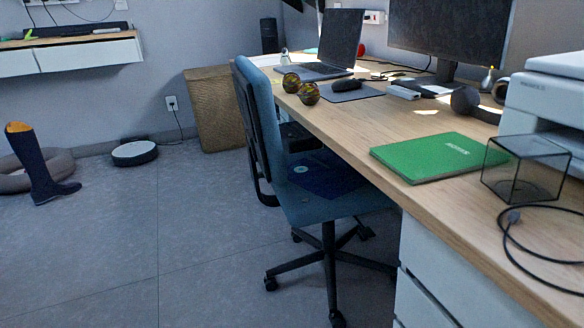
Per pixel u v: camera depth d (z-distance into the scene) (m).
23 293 1.462
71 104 2.592
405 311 0.682
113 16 2.463
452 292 0.532
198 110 2.489
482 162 0.616
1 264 1.642
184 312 1.316
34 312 1.366
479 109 0.817
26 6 2.281
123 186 2.270
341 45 1.414
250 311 1.299
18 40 2.207
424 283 0.599
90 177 2.424
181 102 2.856
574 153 0.545
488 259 0.422
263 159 0.951
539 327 0.398
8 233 1.871
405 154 0.666
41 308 1.382
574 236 0.445
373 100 1.043
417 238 0.590
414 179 0.578
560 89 0.547
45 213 2.031
